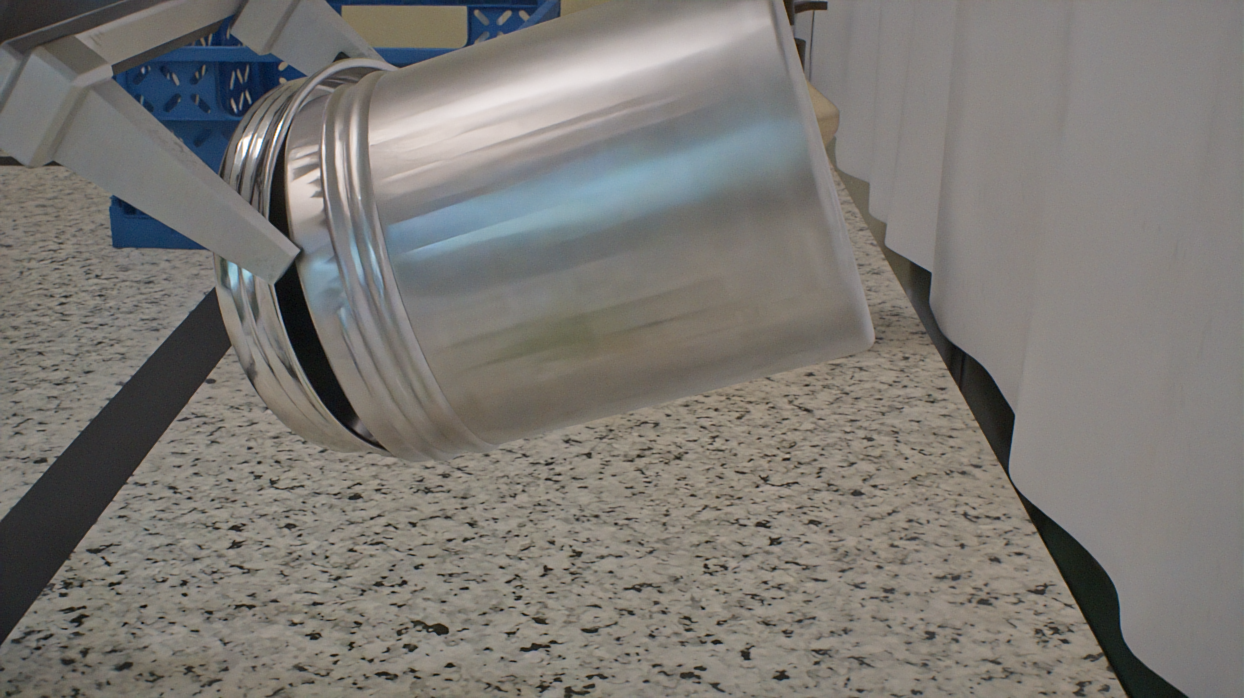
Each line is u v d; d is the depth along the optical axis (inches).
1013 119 25.44
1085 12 19.80
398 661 17.94
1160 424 17.69
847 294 10.47
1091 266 20.05
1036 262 24.16
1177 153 17.94
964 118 27.81
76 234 37.66
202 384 27.15
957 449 24.15
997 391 57.27
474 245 10.59
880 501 22.26
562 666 17.83
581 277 10.51
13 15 10.07
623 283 10.49
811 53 52.29
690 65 10.31
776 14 10.29
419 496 22.49
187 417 25.59
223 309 11.60
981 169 27.24
